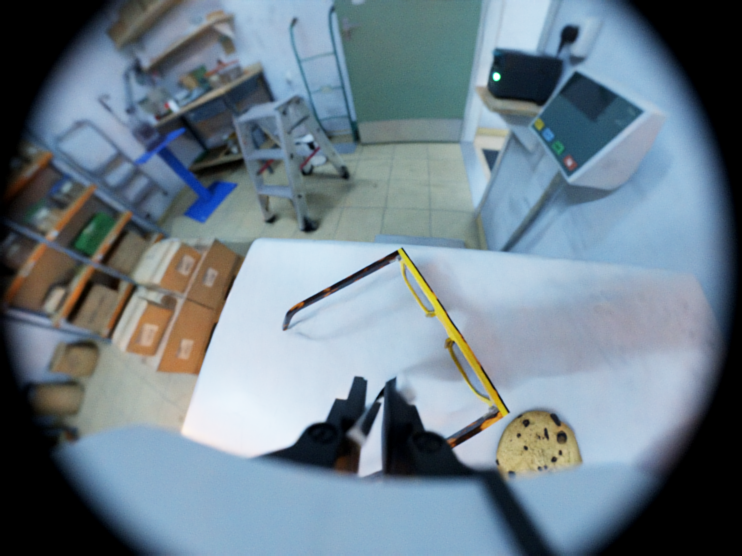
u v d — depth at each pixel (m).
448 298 0.168
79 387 0.955
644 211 0.215
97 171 1.157
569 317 0.137
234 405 0.145
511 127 0.518
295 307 0.151
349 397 0.066
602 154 0.217
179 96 1.366
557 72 0.358
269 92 1.616
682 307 0.108
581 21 0.230
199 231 1.664
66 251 0.865
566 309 0.141
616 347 0.114
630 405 0.091
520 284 0.161
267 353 0.167
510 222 0.761
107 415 0.858
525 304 0.152
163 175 1.858
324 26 1.132
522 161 0.644
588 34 0.233
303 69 1.456
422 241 1.060
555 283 0.154
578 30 0.245
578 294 0.144
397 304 0.173
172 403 0.889
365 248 0.208
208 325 0.965
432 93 1.329
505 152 0.773
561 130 0.296
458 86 1.238
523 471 0.085
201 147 2.289
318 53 1.326
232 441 0.129
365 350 0.157
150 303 0.679
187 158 2.123
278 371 0.158
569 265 0.159
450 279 0.176
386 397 0.073
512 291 0.160
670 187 0.167
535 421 0.101
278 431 0.132
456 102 1.353
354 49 1.113
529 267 0.167
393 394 0.070
